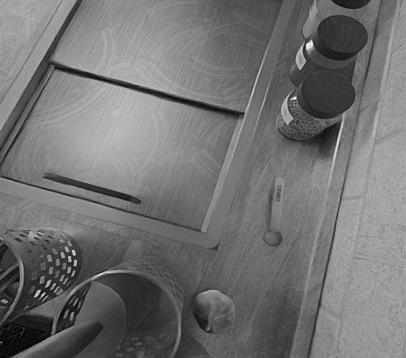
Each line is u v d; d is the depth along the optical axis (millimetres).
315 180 378
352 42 339
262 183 392
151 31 457
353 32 343
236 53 454
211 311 308
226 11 475
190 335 338
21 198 368
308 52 371
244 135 407
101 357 212
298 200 388
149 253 360
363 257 257
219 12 474
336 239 312
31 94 427
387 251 228
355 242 278
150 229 366
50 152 412
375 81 348
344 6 370
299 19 469
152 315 339
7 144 407
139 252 360
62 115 428
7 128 403
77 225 365
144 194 402
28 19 443
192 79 438
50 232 327
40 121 424
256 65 450
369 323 220
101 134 423
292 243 372
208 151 424
